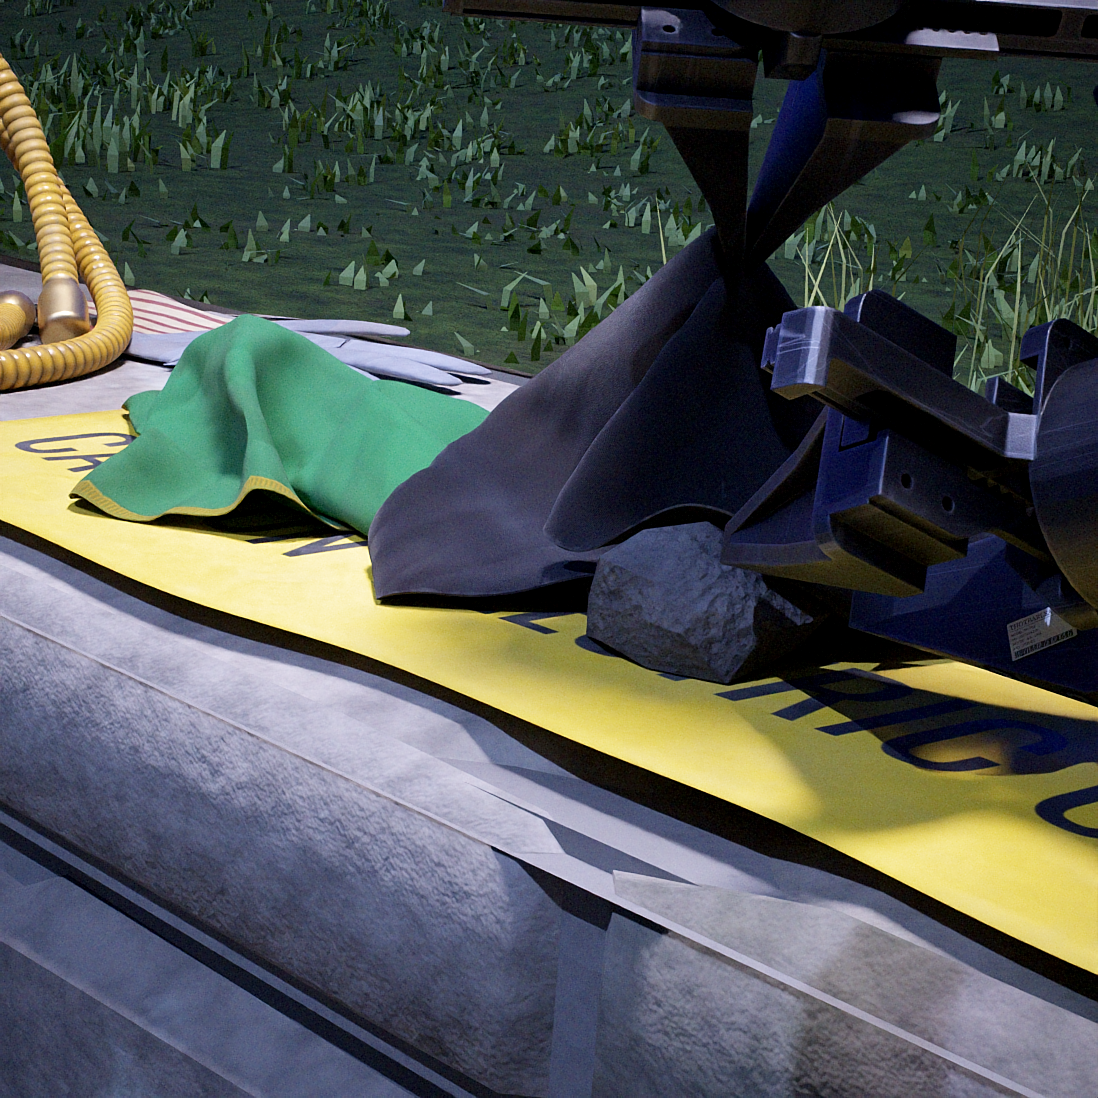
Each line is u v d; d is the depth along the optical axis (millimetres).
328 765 497
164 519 661
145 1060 576
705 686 525
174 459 680
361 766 492
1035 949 400
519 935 457
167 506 666
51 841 617
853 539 430
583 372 638
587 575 577
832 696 523
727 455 598
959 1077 373
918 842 432
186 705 539
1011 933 390
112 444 766
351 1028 519
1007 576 503
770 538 495
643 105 528
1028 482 451
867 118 528
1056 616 488
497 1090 467
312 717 512
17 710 603
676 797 489
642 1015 430
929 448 436
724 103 528
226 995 575
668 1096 427
